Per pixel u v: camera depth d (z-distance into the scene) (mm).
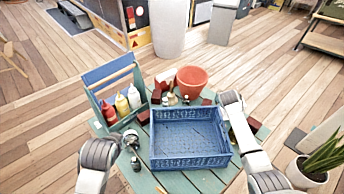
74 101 1999
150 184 697
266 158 463
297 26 3377
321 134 1348
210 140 826
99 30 3242
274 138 1670
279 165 1489
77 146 1607
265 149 1591
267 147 1605
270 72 2380
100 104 1253
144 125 888
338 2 2188
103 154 357
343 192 1355
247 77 2303
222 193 1337
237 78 2289
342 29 3262
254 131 842
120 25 2475
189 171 733
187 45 2866
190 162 684
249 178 446
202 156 648
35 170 1456
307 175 1265
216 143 824
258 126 831
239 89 2143
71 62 2535
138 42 2746
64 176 1421
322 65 2491
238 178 1414
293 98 2039
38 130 1727
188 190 682
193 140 826
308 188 1367
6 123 1786
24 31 3240
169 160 658
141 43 2799
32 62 2539
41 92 2100
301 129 1742
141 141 831
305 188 1341
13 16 3666
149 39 2865
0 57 2613
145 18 2581
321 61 2560
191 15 3177
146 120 873
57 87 2162
